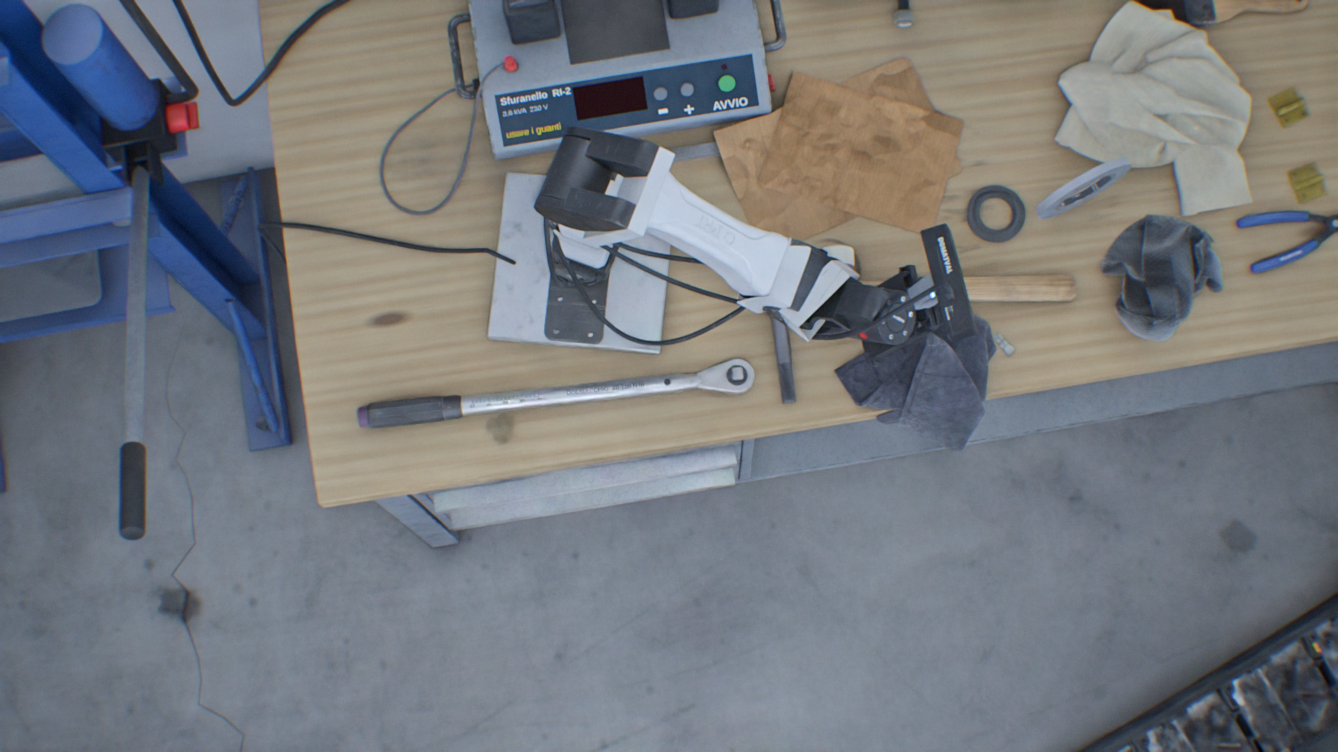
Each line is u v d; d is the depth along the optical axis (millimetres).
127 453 2142
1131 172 2537
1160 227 2519
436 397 2473
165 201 2904
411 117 2563
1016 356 2497
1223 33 2570
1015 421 3170
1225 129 2534
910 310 2200
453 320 2515
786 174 2539
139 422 2174
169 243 2782
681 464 2770
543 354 2506
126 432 2164
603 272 2362
